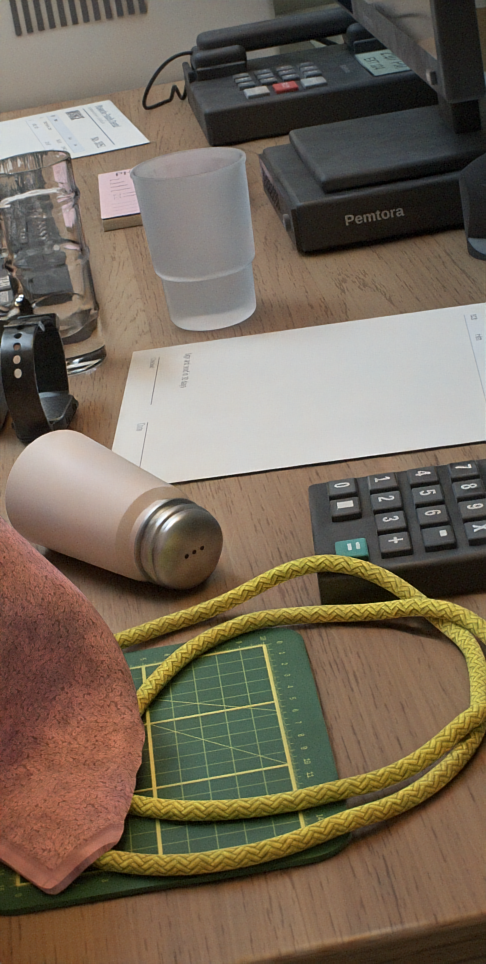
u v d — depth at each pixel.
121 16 1.984
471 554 0.865
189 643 0.846
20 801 0.742
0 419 1.138
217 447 1.069
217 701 0.811
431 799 0.725
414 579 0.868
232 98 1.715
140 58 2.001
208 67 1.801
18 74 1.993
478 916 0.658
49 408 1.137
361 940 0.656
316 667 0.831
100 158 1.736
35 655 0.755
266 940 0.662
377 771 0.731
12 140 1.853
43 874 0.704
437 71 1.186
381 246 1.366
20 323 1.108
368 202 1.357
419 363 1.139
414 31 1.232
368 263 1.334
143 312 1.311
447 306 1.228
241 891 0.690
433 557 0.867
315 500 0.943
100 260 1.440
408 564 0.866
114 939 0.675
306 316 1.252
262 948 0.658
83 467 0.938
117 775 0.742
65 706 0.769
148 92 1.848
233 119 1.695
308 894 0.683
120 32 1.989
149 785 0.759
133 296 1.347
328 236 1.362
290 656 0.837
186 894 0.694
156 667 0.847
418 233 1.381
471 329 1.178
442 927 0.657
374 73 1.718
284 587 0.905
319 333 1.214
